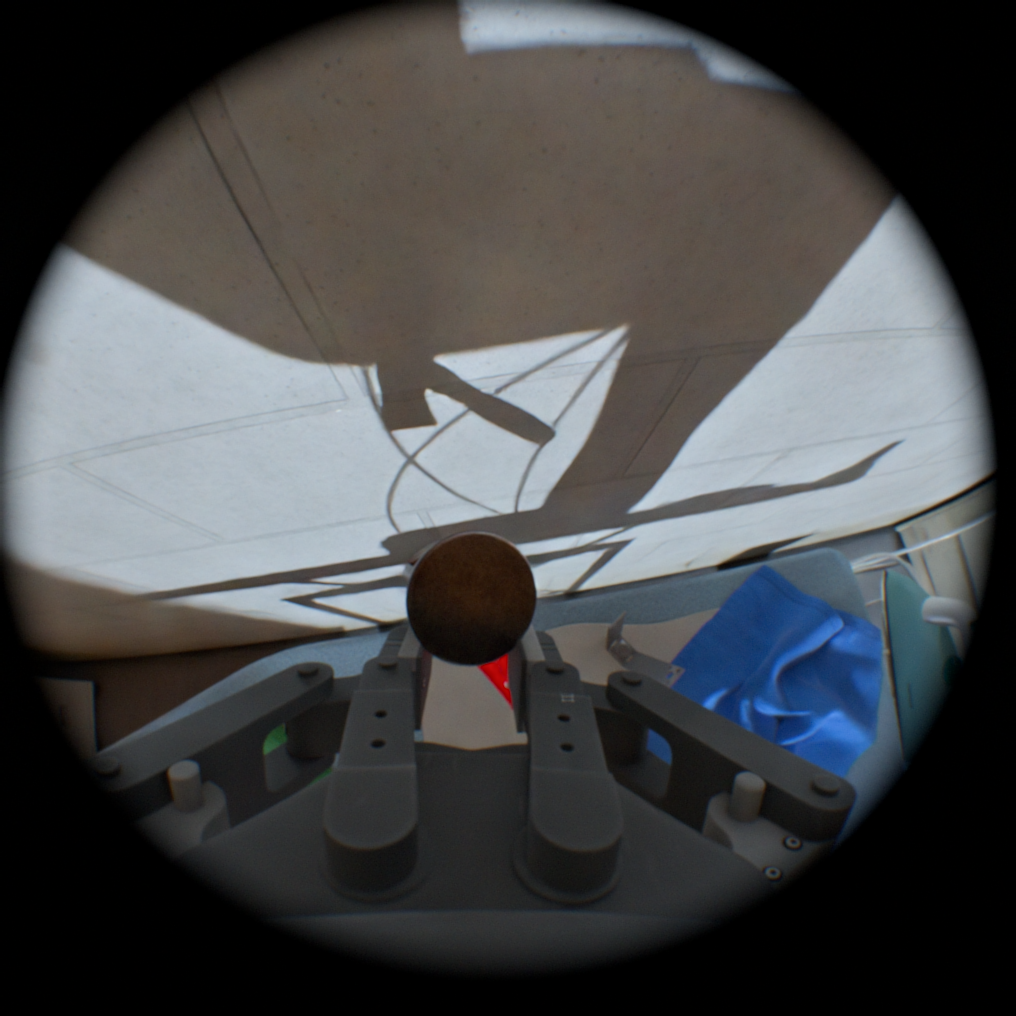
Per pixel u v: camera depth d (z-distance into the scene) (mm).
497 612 127
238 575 552
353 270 165
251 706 83
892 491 828
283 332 188
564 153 134
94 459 246
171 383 201
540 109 120
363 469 328
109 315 155
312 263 158
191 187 120
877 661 487
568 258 177
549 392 272
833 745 454
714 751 76
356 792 54
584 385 271
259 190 127
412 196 141
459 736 478
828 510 872
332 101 108
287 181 127
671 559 1093
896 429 455
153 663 1320
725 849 54
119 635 884
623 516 596
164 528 367
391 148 124
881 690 478
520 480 404
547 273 183
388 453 311
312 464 307
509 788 68
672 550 957
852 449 496
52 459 234
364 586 748
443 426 289
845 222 171
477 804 64
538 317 208
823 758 449
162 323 167
